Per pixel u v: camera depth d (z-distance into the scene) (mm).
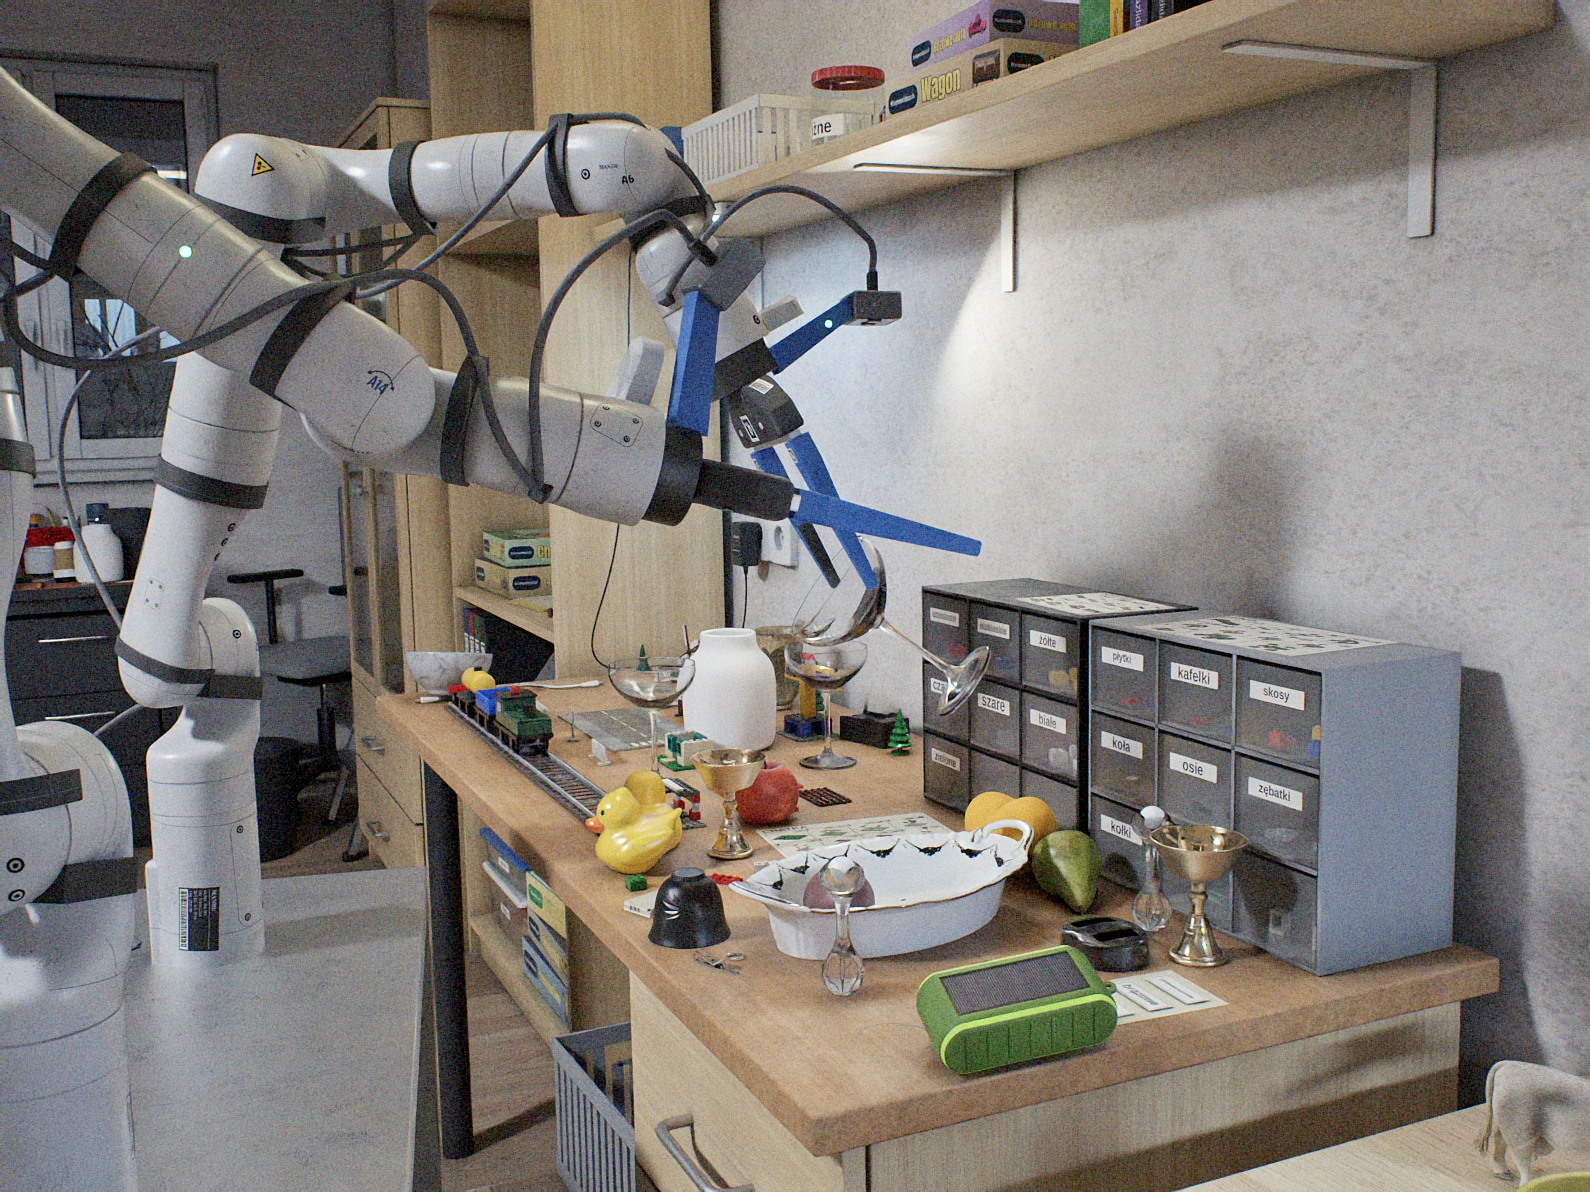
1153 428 1591
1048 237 1739
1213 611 1458
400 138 3148
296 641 4867
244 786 1408
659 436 919
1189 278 1524
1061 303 1725
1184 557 1560
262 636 5067
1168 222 1547
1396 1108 1204
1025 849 1342
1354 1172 842
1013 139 1573
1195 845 1205
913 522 965
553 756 1920
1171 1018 1104
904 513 2091
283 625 5091
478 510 3253
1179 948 1215
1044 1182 1067
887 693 2172
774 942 1275
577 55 2459
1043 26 1486
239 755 1400
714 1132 1217
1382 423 1309
